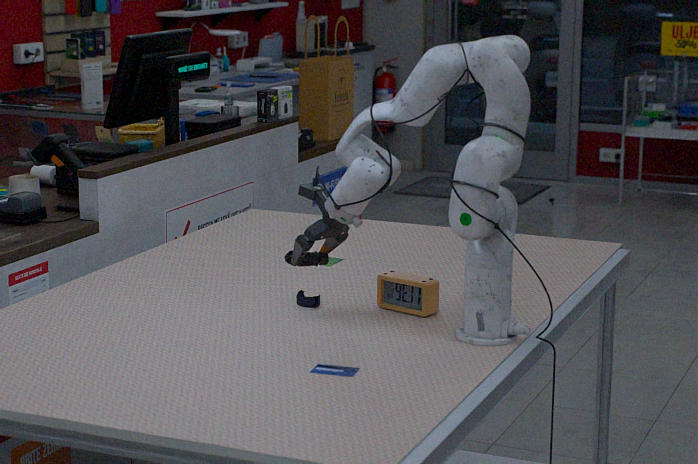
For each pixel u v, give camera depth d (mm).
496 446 4583
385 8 9566
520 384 5205
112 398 2423
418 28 9497
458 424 2316
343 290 3152
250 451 2186
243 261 3419
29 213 3470
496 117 2653
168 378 2532
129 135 4498
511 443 4609
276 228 3795
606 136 9190
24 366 2597
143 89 4014
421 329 2850
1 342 2745
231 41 7871
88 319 2908
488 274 2723
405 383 2512
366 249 3554
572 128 9267
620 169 8488
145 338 2776
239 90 6773
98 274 3283
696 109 8545
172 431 2267
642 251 7364
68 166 3653
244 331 2828
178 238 3667
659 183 9102
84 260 3478
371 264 3396
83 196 3526
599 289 3271
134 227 3681
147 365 2606
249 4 7936
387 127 9565
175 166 3849
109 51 6747
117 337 2782
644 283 6703
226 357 2657
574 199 8763
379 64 9667
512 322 2780
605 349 3676
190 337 2785
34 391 2458
